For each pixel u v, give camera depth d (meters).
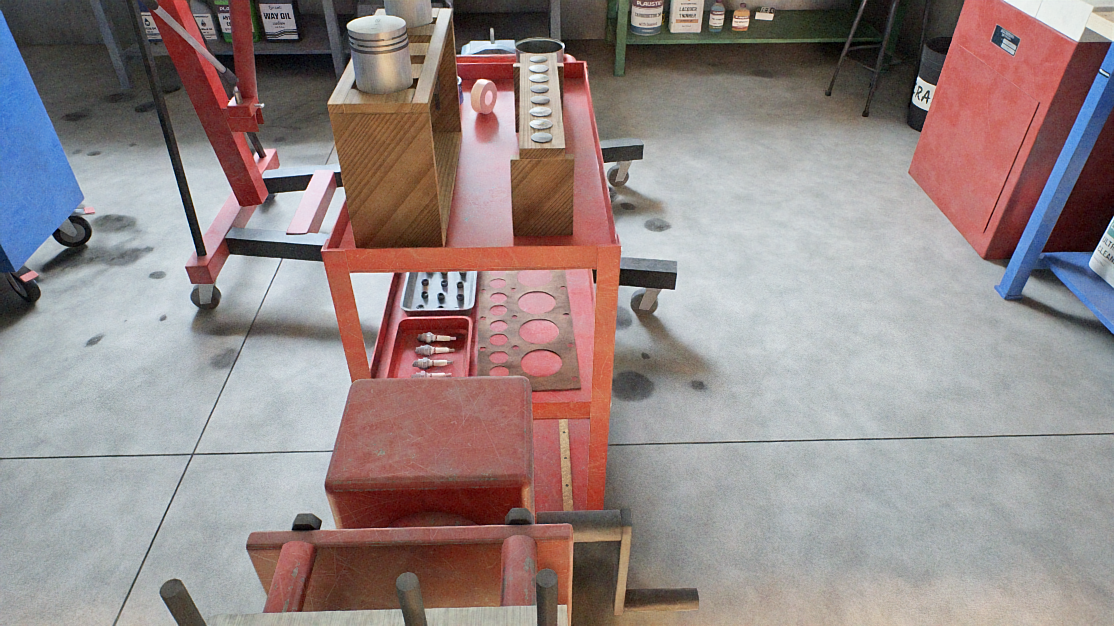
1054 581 1.624
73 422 1.999
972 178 2.652
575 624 1.547
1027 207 2.477
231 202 2.542
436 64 1.147
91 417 2.014
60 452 1.916
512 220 1.203
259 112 2.387
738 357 2.205
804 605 1.580
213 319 2.349
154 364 2.182
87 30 4.363
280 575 0.507
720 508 1.777
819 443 1.939
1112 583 1.621
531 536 0.541
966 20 2.677
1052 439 1.950
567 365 1.472
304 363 2.185
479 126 1.562
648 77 3.984
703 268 2.570
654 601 0.860
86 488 1.825
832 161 3.207
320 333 2.294
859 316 2.359
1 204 2.225
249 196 2.502
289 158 3.232
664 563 1.660
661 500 1.796
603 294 1.185
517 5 4.346
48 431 1.974
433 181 1.105
